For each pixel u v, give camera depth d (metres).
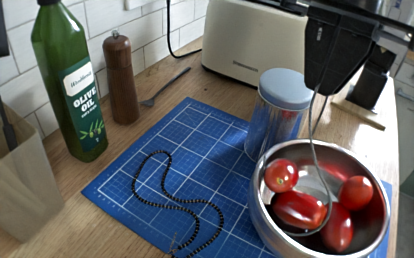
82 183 0.391
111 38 0.405
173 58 0.706
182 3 0.671
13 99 0.368
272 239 0.261
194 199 0.384
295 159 0.371
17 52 0.344
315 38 0.254
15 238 0.307
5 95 0.352
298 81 0.378
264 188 0.346
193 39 0.802
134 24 0.551
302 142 0.356
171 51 0.658
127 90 0.452
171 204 0.375
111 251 0.316
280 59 0.530
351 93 0.614
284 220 0.306
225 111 0.548
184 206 0.374
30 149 0.431
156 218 0.356
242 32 0.540
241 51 0.566
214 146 0.467
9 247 0.296
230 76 0.619
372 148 0.493
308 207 0.284
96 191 0.379
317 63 0.258
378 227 0.268
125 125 0.497
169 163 0.425
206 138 0.481
